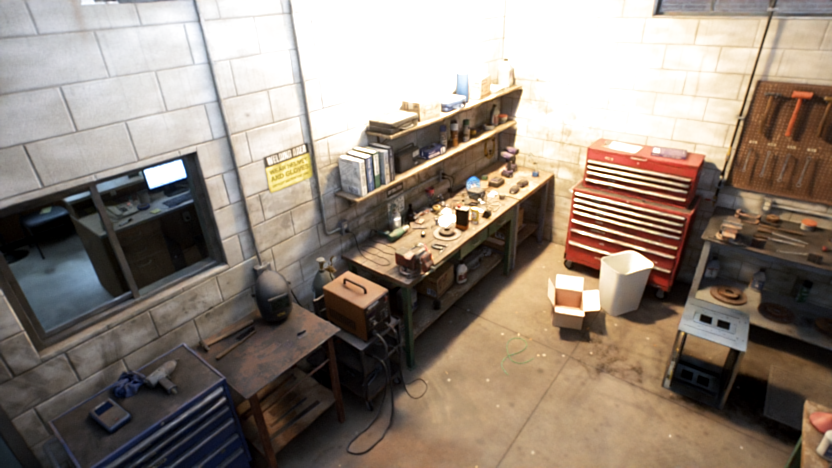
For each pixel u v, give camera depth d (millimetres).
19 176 1922
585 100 4469
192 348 2765
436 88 4056
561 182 4975
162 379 2394
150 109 2254
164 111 2309
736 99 3713
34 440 2242
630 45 4037
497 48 4692
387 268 3411
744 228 3708
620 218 4181
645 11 3865
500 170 5077
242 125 2668
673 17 3760
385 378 3405
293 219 3164
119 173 2223
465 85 4085
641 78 4084
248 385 2491
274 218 3032
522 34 4602
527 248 5258
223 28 2430
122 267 2417
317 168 3179
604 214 4262
